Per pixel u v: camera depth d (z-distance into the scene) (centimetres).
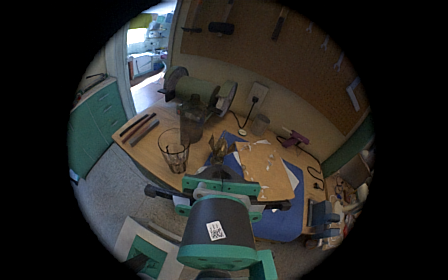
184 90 39.8
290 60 30.5
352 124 29.7
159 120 44.5
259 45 31.3
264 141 52.2
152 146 35.8
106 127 88.6
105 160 93.8
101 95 63.4
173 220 85.8
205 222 6.0
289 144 51.1
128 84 91.9
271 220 28.6
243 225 6.2
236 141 47.3
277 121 55.0
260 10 18.2
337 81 24.1
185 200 10.2
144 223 60.1
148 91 212.9
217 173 16.1
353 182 48.3
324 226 21.6
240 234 5.3
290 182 39.5
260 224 27.4
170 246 41.0
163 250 37.8
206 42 36.7
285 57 30.6
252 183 11.7
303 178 43.3
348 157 33.9
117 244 26.5
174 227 81.5
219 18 25.9
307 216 30.6
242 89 50.8
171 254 37.7
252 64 38.6
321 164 57.0
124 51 56.4
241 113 60.7
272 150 49.0
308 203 34.5
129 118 121.0
